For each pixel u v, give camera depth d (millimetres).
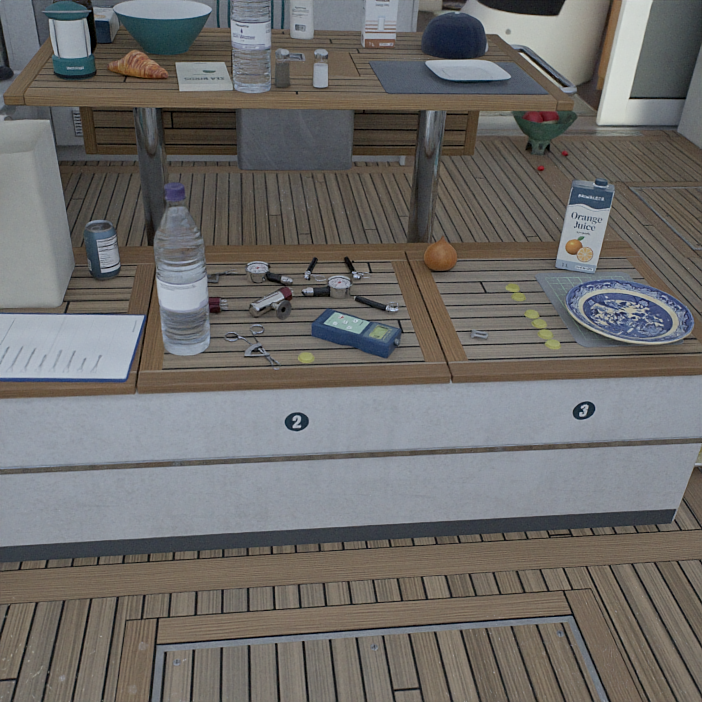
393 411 1526
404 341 1557
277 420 1505
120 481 1542
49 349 1472
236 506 1614
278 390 1466
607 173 3599
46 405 1424
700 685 1462
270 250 1853
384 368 1476
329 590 1599
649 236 3062
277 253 1840
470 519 1717
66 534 1601
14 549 1603
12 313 1570
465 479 1649
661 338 1564
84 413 1443
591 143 3929
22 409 1423
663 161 3761
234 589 1590
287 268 1784
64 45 1821
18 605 1537
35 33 3099
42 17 3071
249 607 1556
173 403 1455
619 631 1551
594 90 4718
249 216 3048
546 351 1551
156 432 1487
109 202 3094
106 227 1658
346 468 1593
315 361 1486
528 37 4544
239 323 1584
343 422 1527
